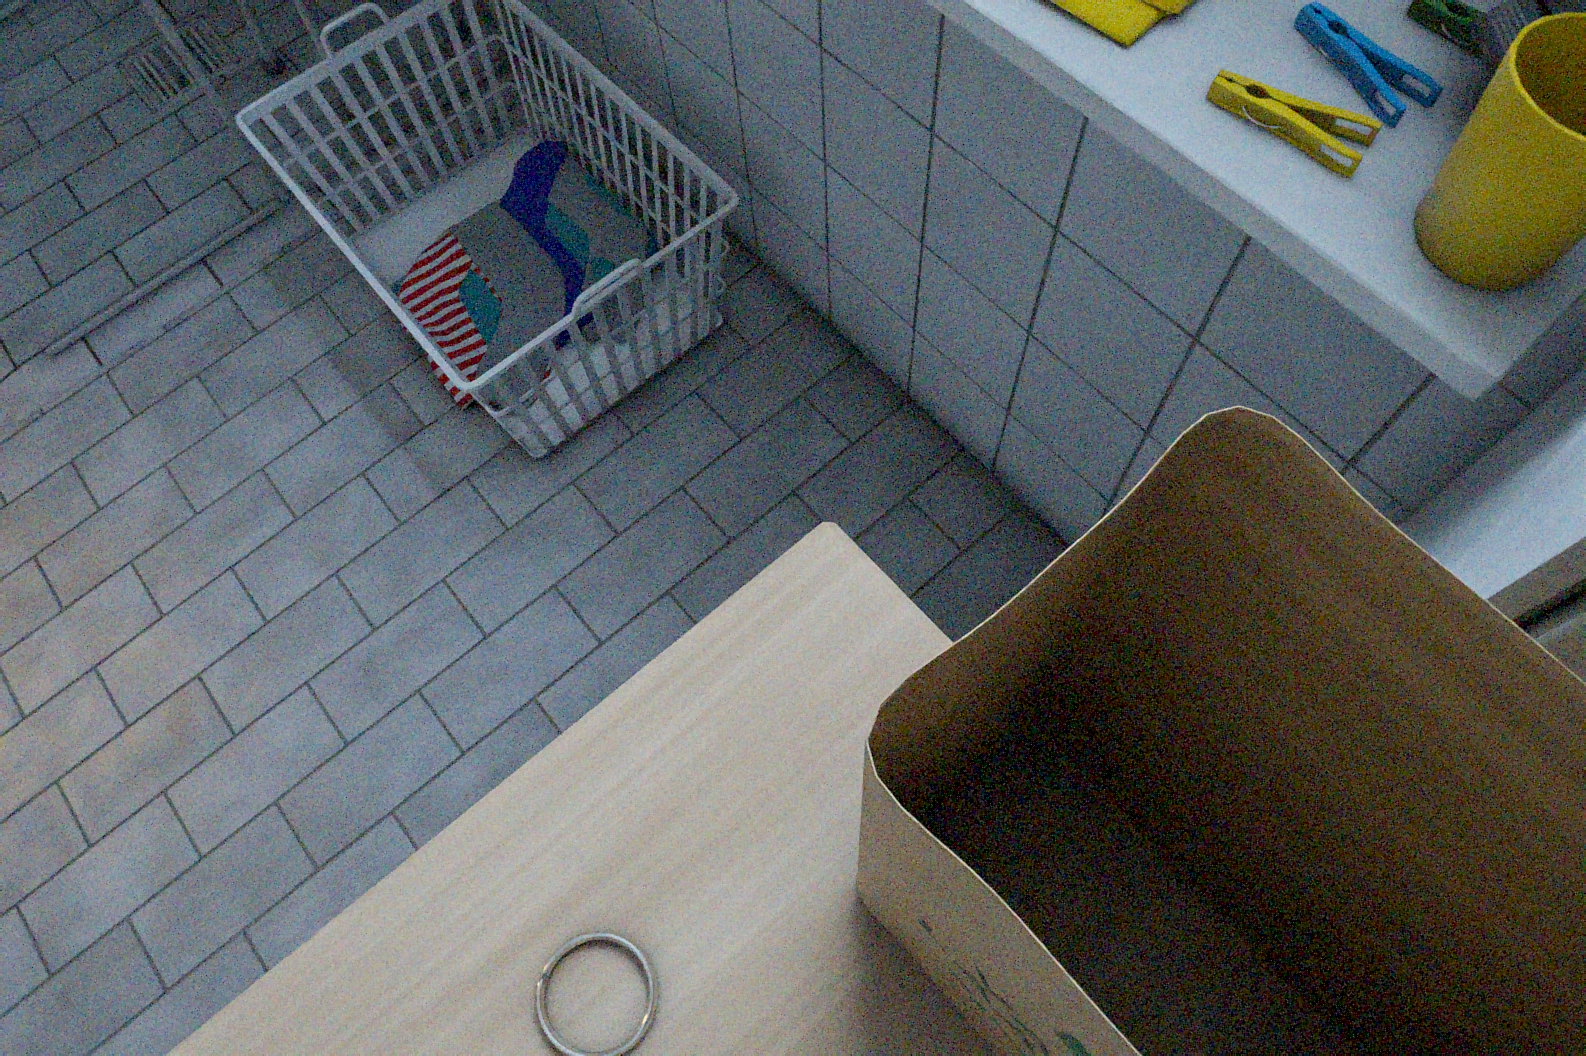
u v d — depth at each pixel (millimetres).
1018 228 919
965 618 1220
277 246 1509
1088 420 1034
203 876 1142
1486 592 188
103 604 1287
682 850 305
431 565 1285
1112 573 195
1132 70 463
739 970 291
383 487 1334
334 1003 292
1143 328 869
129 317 1466
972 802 306
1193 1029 278
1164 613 201
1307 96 452
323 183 1412
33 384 1428
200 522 1328
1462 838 165
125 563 1309
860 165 1065
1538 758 137
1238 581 171
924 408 1331
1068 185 830
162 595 1288
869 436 1326
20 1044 1077
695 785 313
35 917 1132
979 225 965
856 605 334
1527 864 155
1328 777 188
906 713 147
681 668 328
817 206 1203
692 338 1369
